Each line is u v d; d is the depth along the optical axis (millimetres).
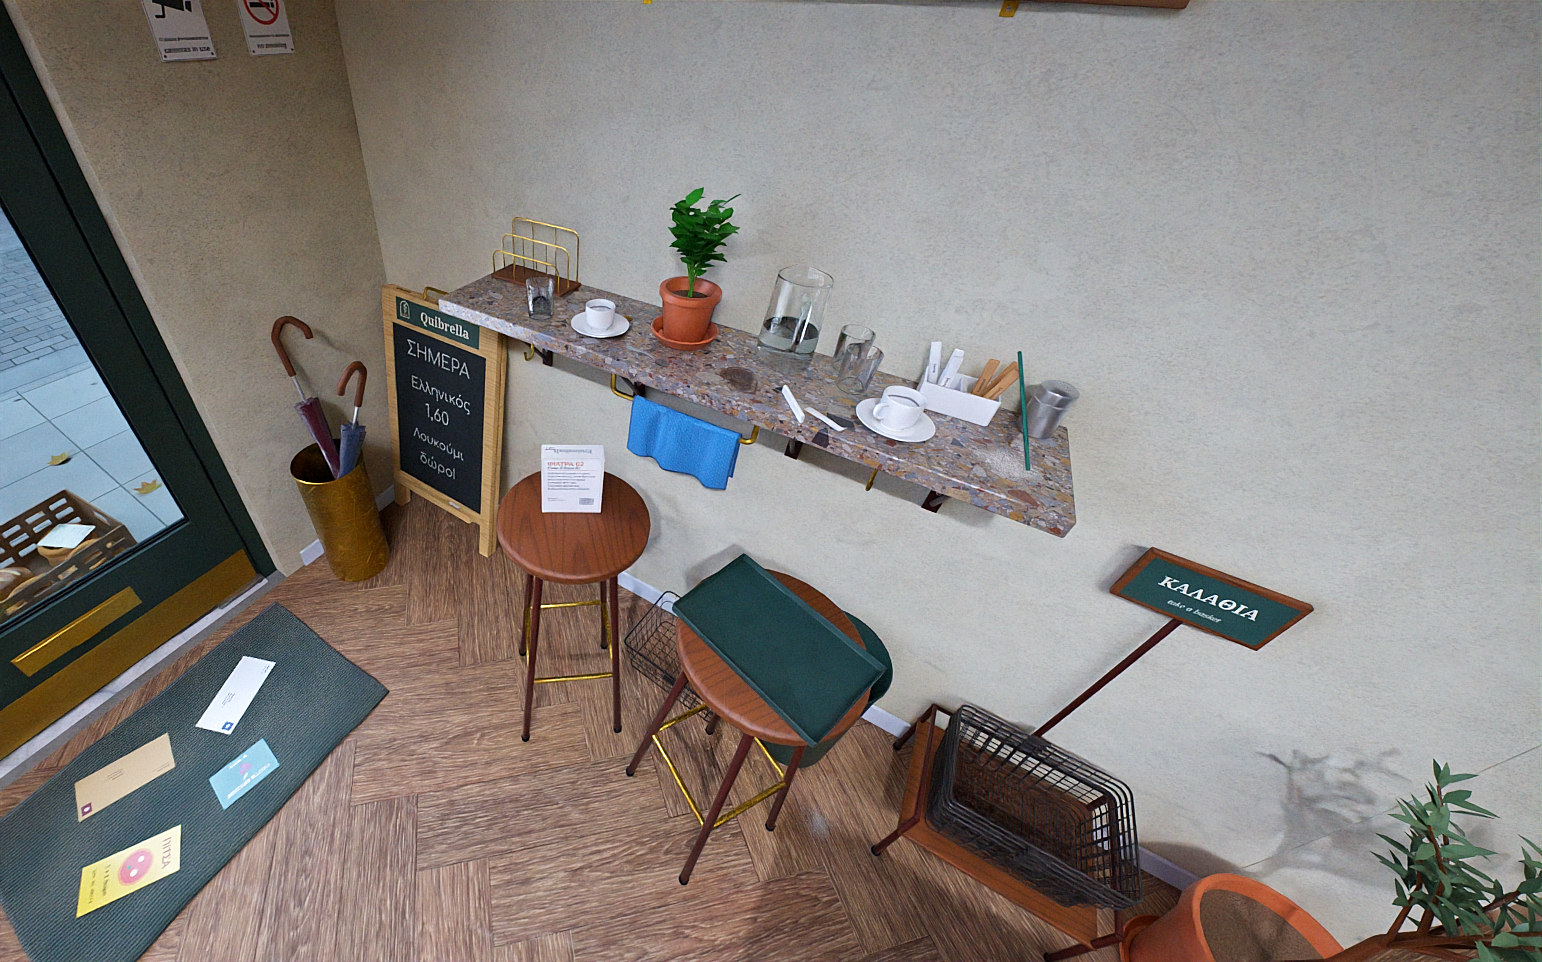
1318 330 690
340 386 1385
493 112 1253
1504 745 769
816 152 931
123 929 1160
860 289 1003
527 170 1282
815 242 1006
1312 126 610
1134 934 1168
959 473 817
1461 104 538
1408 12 531
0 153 1017
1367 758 890
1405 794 880
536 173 1272
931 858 1295
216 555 1732
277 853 1288
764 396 973
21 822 1310
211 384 1454
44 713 1459
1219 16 611
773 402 958
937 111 811
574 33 1058
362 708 1559
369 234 1689
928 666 1349
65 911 1181
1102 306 813
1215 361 768
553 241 1345
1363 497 741
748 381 1011
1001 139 785
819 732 804
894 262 948
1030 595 1107
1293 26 582
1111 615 1033
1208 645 957
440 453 1930
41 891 1206
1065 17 685
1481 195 559
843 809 1380
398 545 2048
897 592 1292
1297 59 592
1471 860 864
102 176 1106
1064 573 1046
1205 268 726
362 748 1482
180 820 1331
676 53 975
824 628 943
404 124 1422
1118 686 1093
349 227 1623
